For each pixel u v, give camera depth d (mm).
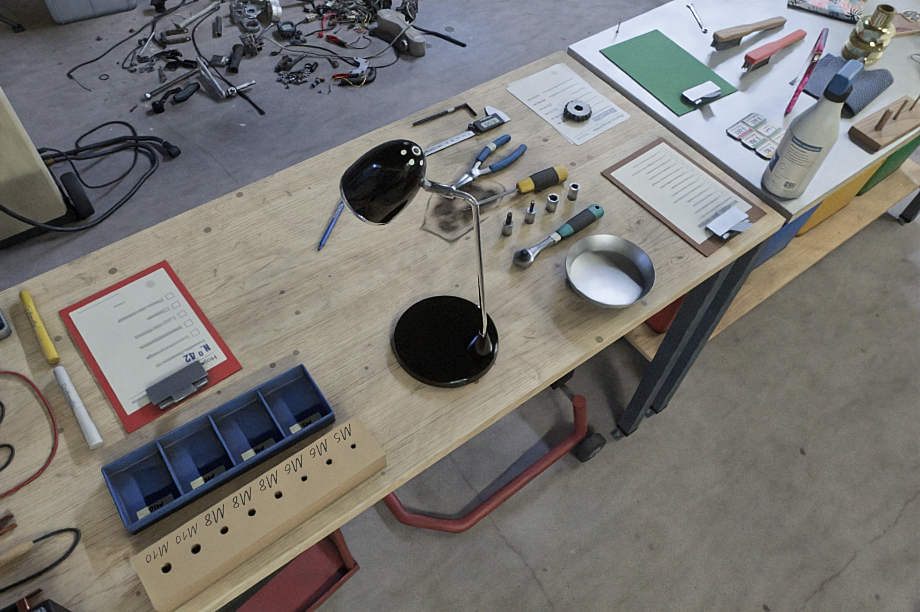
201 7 3023
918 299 2254
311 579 1560
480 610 1631
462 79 2815
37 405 951
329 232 1151
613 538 1746
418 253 1144
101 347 1006
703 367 2059
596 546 1732
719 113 1399
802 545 1760
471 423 968
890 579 1720
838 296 2244
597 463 1863
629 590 1674
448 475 1823
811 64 1310
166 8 3005
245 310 1061
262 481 861
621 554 1724
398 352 1014
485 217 1199
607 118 1371
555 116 1367
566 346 1051
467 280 1116
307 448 889
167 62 2785
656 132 1355
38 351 1001
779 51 1538
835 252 2357
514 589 1663
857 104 1408
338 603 1625
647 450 1893
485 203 1218
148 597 815
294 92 2714
